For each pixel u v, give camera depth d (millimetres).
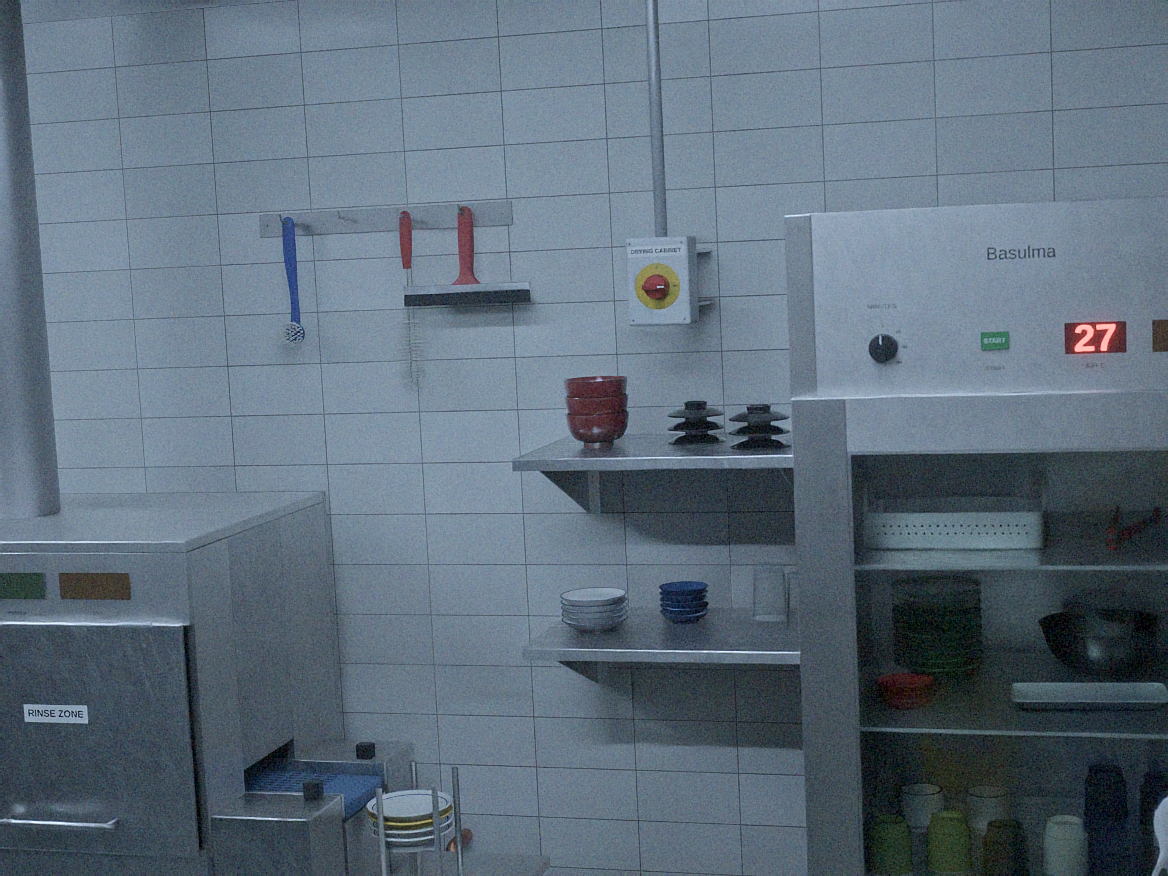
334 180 3635
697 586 3430
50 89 3775
